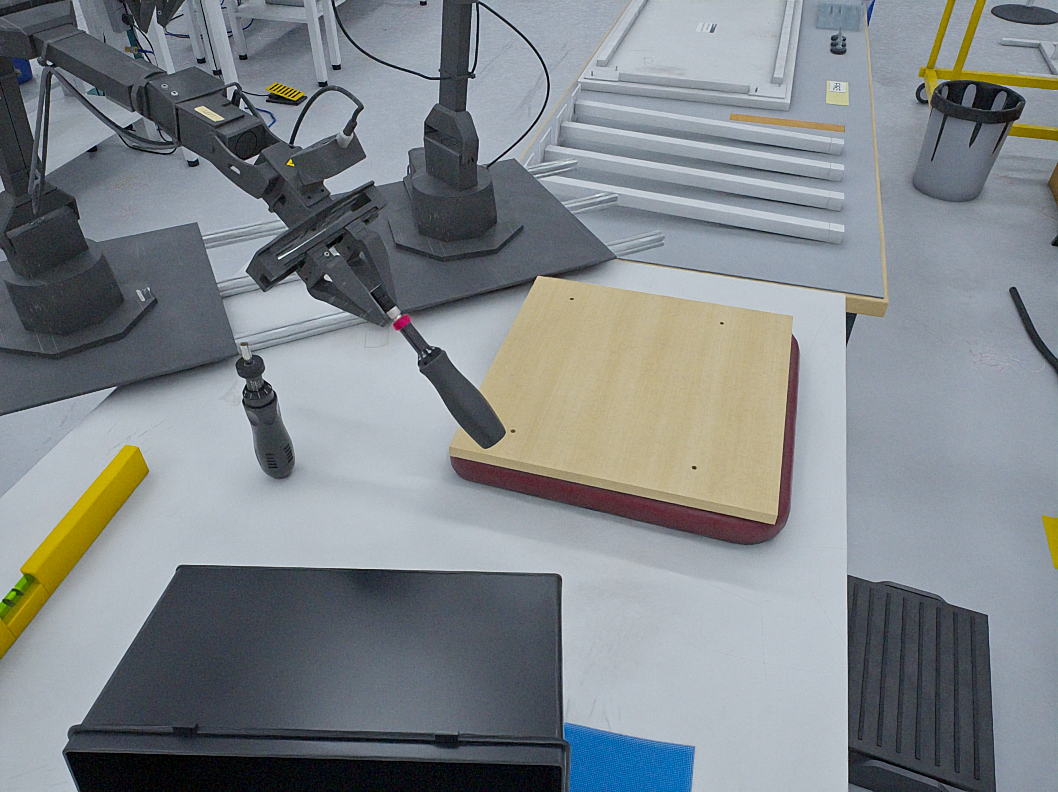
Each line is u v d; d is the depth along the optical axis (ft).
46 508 2.906
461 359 3.553
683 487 2.732
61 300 3.424
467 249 4.033
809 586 2.645
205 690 1.702
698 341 3.349
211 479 3.012
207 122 2.342
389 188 4.598
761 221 5.617
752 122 7.153
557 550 2.758
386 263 2.493
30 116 10.301
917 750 4.590
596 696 2.356
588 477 2.779
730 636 2.505
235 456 3.103
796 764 2.205
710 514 2.717
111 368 3.372
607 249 4.087
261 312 3.827
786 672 2.412
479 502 2.923
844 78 7.968
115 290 3.633
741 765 2.203
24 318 3.480
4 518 2.871
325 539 2.797
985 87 9.993
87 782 1.659
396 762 2.166
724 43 8.524
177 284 3.853
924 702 4.817
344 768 2.150
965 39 10.196
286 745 1.581
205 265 3.981
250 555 2.745
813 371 3.485
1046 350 7.756
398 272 3.928
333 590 1.974
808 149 6.674
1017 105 9.699
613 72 7.830
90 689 2.376
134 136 2.659
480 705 1.671
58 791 2.155
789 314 3.806
